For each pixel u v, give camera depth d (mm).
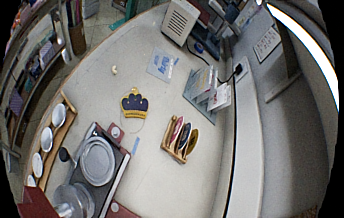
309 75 72
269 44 313
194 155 341
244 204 185
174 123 323
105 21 1542
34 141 118
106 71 309
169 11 407
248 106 334
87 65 284
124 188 226
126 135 275
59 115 180
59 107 185
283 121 184
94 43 1298
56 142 166
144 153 280
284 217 70
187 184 296
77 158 180
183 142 278
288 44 133
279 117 203
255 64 402
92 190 171
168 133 321
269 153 203
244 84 403
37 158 104
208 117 419
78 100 239
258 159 211
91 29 1353
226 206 253
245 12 685
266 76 308
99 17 1518
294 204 59
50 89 777
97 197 171
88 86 267
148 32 463
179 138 307
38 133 135
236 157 297
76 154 195
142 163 268
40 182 94
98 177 179
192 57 532
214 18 2283
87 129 231
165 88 385
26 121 408
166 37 503
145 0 1480
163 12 606
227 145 383
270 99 255
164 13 605
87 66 283
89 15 1400
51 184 123
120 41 376
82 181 166
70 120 206
